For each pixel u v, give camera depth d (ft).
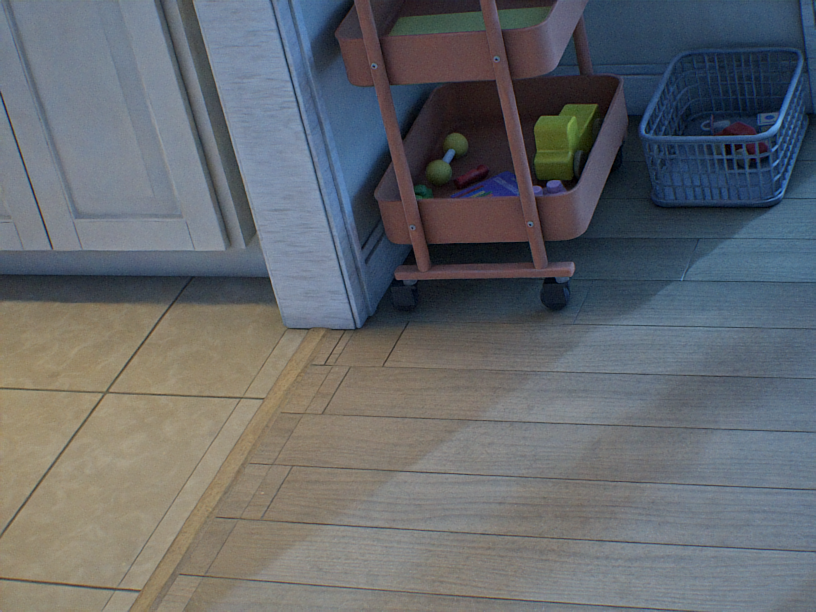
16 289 11.814
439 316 10.632
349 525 9.274
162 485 9.834
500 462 9.449
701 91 11.856
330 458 9.748
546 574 8.701
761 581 8.376
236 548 9.292
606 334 10.175
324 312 10.683
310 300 10.667
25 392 10.818
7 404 10.752
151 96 10.481
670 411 9.517
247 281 11.344
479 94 11.454
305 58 9.961
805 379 9.512
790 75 11.532
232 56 9.934
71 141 10.835
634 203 11.219
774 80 11.654
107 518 9.690
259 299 11.150
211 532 9.433
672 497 8.971
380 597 8.793
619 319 10.267
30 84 10.705
